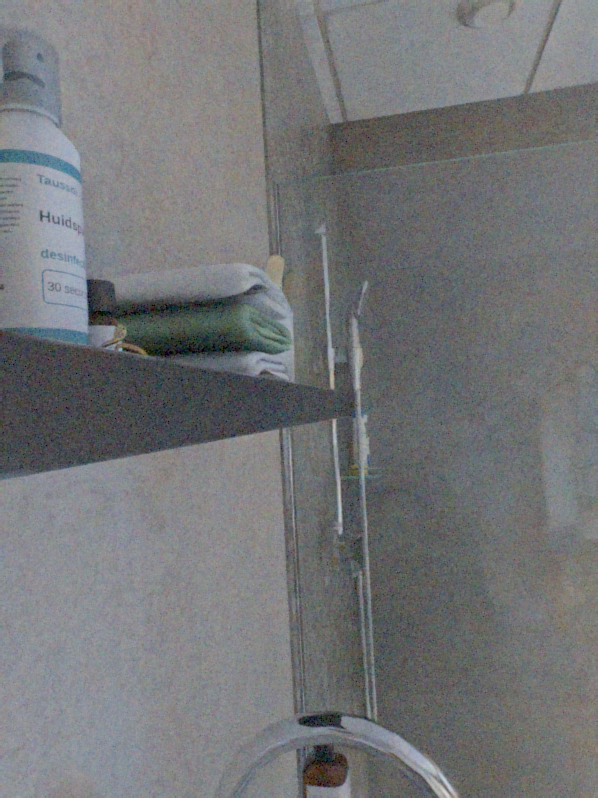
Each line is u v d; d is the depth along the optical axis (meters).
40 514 0.390
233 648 0.754
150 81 0.604
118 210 0.521
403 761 0.423
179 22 0.696
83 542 0.437
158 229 0.602
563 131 1.926
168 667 0.565
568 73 1.844
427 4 1.489
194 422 0.203
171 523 0.591
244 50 0.987
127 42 0.558
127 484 0.508
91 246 0.473
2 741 0.344
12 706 0.354
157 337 0.396
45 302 0.234
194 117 0.727
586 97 1.913
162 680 0.551
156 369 0.176
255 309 0.418
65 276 0.241
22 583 0.369
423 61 1.736
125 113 0.545
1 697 0.345
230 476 0.783
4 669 0.349
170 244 0.631
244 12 1.002
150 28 0.612
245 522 0.836
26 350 0.118
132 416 0.160
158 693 0.542
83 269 0.254
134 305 0.412
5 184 0.231
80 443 0.134
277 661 0.964
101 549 0.461
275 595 0.976
